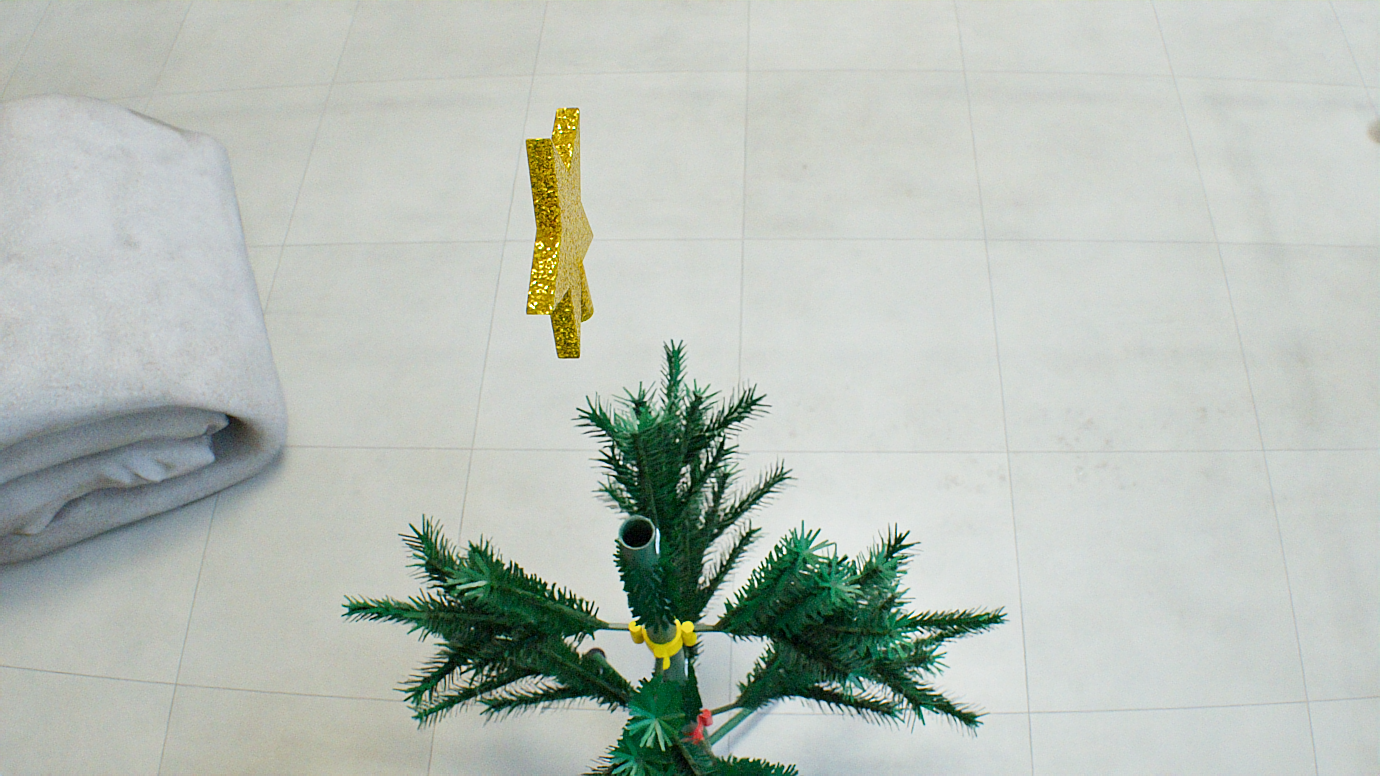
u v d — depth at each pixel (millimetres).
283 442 1385
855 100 1682
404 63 1773
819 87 1698
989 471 1369
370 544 1359
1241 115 1641
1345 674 1212
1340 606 1253
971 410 1412
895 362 1452
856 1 1792
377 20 1830
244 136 1715
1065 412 1404
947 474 1370
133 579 1347
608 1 1819
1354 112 1638
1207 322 1459
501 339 1499
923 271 1520
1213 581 1281
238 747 1236
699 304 1511
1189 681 1224
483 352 1490
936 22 1760
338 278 1564
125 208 1342
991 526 1333
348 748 1233
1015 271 1514
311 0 1870
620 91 1714
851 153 1630
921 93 1684
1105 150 1614
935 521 1340
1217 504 1330
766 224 1572
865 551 1326
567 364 1474
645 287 1529
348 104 1734
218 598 1330
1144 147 1614
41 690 1274
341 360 1495
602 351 1481
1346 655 1223
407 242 1589
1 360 1151
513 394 1456
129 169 1392
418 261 1571
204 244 1407
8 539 1315
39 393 1152
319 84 1762
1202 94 1664
